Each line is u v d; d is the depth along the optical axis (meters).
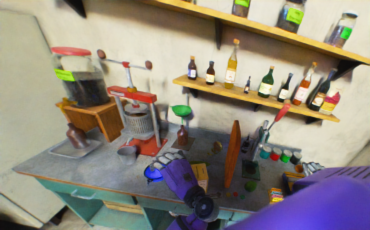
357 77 0.859
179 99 0.997
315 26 0.721
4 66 0.655
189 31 0.758
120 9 0.708
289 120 1.062
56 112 0.926
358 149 1.206
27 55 0.730
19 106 0.739
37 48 0.764
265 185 0.904
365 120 1.035
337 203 0.089
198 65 0.859
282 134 1.142
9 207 0.764
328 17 0.695
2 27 0.620
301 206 0.084
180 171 0.562
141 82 0.934
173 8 0.628
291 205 0.085
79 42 0.802
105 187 0.661
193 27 0.746
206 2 0.683
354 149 1.207
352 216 0.082
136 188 0.694
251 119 1.070
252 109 1.021
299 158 1.115
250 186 0.792
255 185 0.818
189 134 1.159
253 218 0.078
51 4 0.697
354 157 1.264
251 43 0.780
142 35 0.775
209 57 0.831
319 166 0.904
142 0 0.611
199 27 0.745
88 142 0.820
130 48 0.815
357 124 1.058
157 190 0.712
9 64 0.670
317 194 0.096
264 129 0.837
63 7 0.704
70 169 0.688
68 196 0.886
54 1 0.689
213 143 1.149
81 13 0.697
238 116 1.059
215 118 1.077
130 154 0.766
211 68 0.743
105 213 1.155
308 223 0.073
